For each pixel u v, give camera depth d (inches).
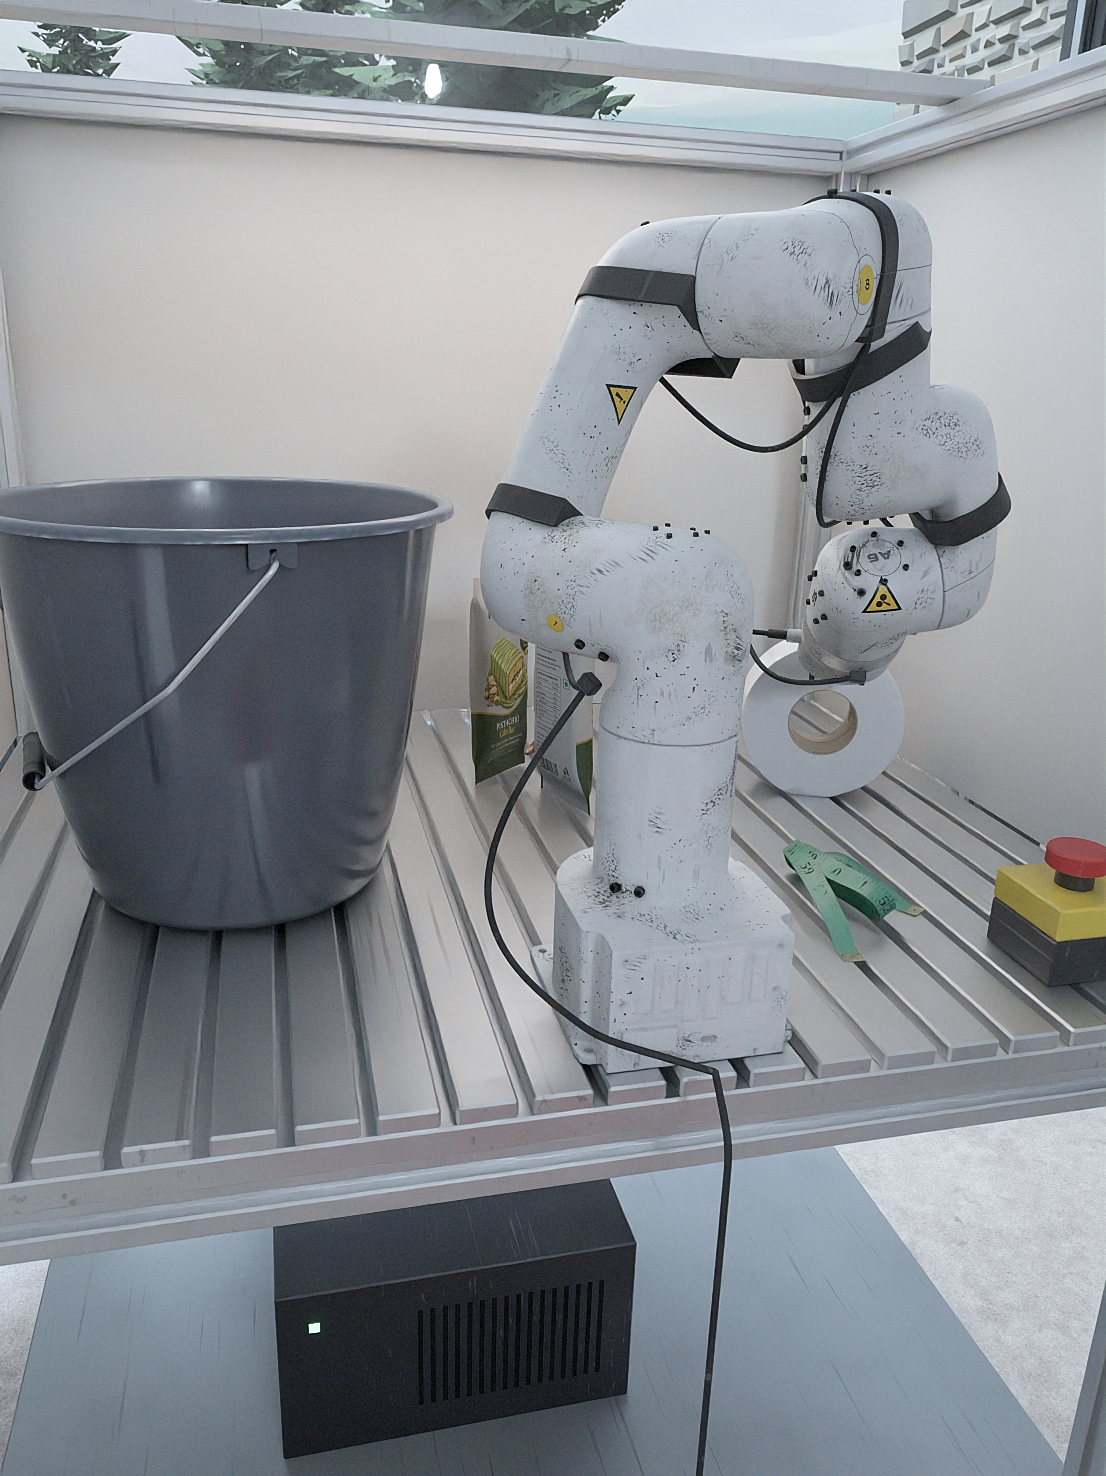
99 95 38.72
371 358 44.27
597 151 42.80
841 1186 49.03
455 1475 35.79
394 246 43.23
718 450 48.77
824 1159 50.68
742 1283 43.66
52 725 27.78
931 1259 57.44
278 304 42.89
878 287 26.05
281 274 42.60
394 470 45.80
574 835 36.67
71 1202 21.70
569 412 26.49
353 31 32.88
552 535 25.15
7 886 32.01
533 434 26.37
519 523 25.73
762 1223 46.76
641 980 23.76
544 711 38.38
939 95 37.46
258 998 26.83
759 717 40.02
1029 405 36.65
